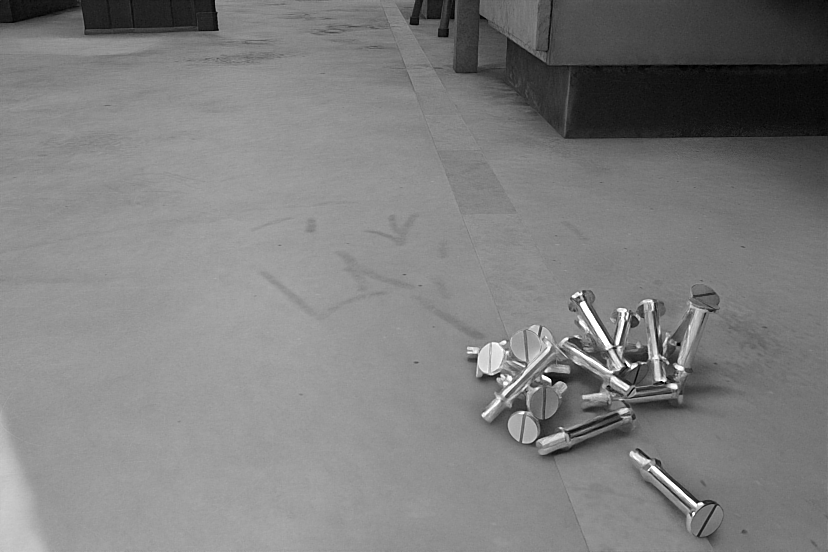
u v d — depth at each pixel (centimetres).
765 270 57.5
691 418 39.7
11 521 32.4
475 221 66.9
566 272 56.9
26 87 123.7
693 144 92.5
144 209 69.3
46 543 31.3
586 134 94.5
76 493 34.1
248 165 82.7
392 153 87.7
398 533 31.9
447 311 50.9
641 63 89.6
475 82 130.7
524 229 65.1
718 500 34.0
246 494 34.1
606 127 94.3
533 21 89.2
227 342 46.8
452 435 38.2
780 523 32.6
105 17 188.7
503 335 47.9
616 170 81.9
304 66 145.4
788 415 40.0
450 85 127.9
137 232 63.9
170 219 66.9
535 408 37.5
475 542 31.5
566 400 41.1
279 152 87.8
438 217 67.9
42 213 68.1
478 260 58.9
